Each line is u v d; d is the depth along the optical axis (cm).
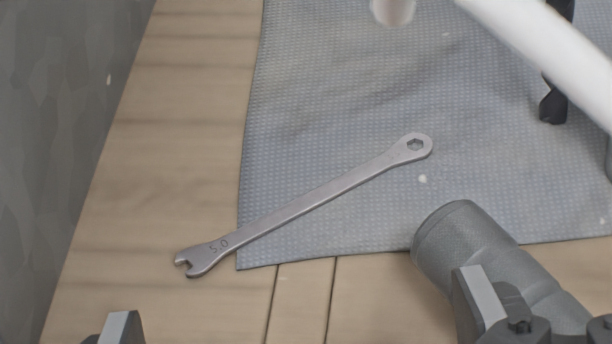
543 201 34.9
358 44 41.3
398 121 38.2
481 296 23.5
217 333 32.7
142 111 40.0
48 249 33.7
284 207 35.6
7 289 30.5
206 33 42.9
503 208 34.9
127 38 41.0
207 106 39.9
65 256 35.1
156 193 37.0
